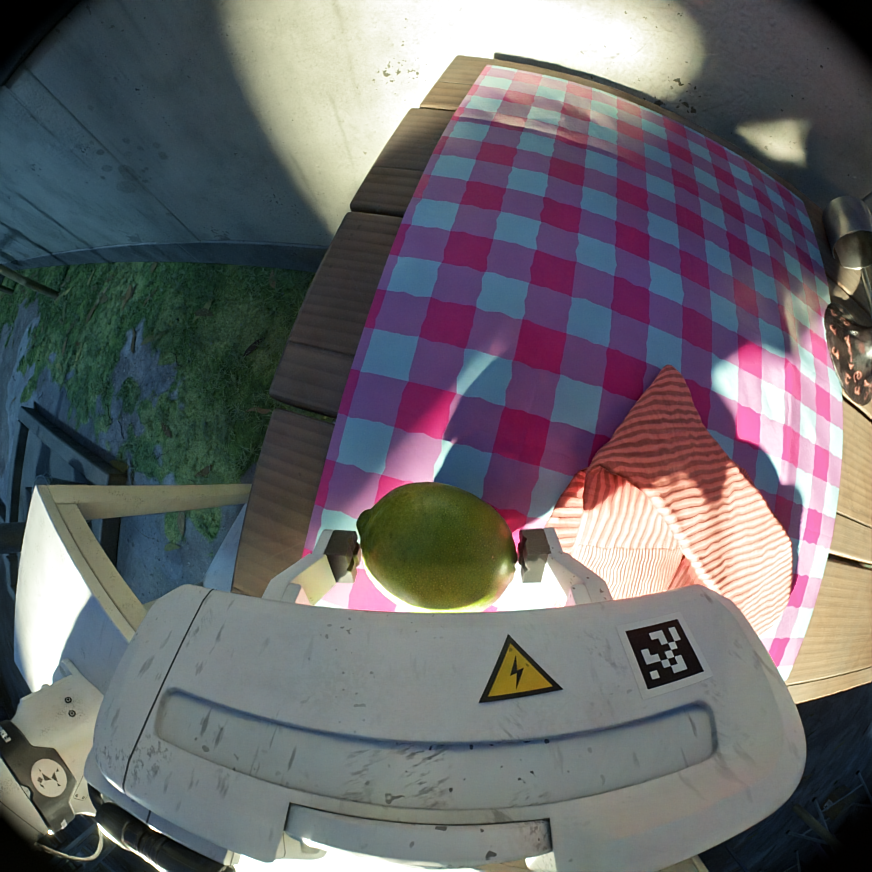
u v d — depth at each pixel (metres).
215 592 0.091
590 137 0.194
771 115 0.163
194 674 0.063
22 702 0.099
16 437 0.933
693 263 0.178
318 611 0.088
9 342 1.153
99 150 0.391
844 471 0.155
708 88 0.185
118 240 0.895
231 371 0.993
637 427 0.150
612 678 0.063
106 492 0.310
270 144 0.471
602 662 0.068
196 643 0.072
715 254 0.179
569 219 0.184
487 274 0.181
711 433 0.165
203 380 0.996
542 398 0.171
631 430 0.151
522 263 0.180
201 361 1.005
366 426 0.174
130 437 0.990
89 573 0.204
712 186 0.187
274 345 0.995
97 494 0.292
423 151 0.197
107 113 0.293
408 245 0.185
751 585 0.141
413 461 0.171
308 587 0.115
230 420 0.973
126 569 0.932
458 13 0.202
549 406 0.170
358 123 0.415
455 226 0.185
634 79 0.225
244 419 0.972
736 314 0.172
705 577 0.141
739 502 0.149
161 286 1.055
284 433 0.176
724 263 0.178
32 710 0.101
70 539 0.210
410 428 0.172
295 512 0.171
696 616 0.073
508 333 0.175
